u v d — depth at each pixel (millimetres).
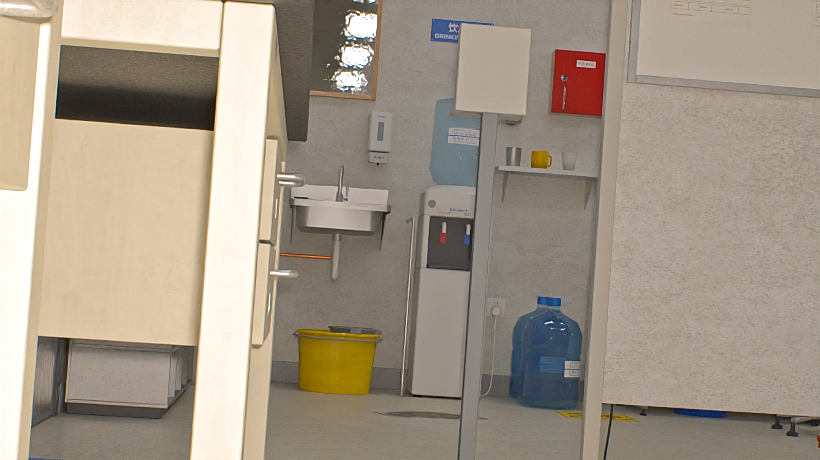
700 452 4970
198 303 1787
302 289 6858
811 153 3617
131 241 1783
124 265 1781
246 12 1132
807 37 3612
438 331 6512
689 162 3592
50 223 1776
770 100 3612
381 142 6812
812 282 3608
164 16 1127
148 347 4826
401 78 6923
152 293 1783
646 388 3568
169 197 1788
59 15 928
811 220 3612
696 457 4802
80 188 1780
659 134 3588
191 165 1791
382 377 6864
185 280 1787
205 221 1791
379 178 6901
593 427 3547
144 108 1968
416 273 6696
